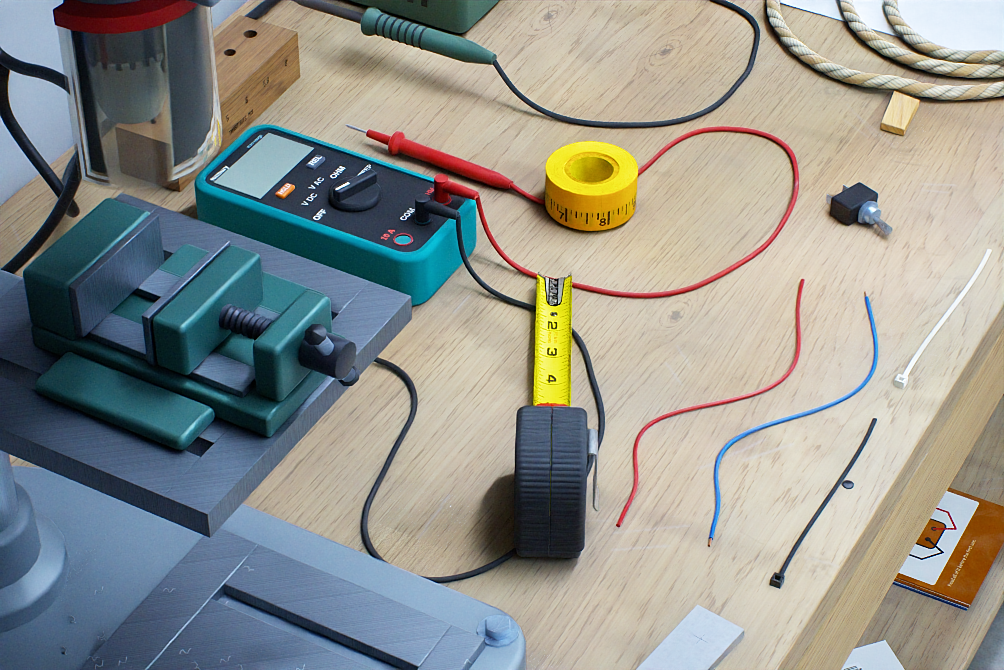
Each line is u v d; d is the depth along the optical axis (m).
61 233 1.513
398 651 1.184
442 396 1.391
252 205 1.472
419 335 1.434
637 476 1.334
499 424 1.372
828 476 1.338
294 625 1.208
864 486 1.332
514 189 1.544
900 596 2.199
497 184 1.547
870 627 2.168
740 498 1.324
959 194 1.550
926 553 2.232
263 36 1.626
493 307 1.456
